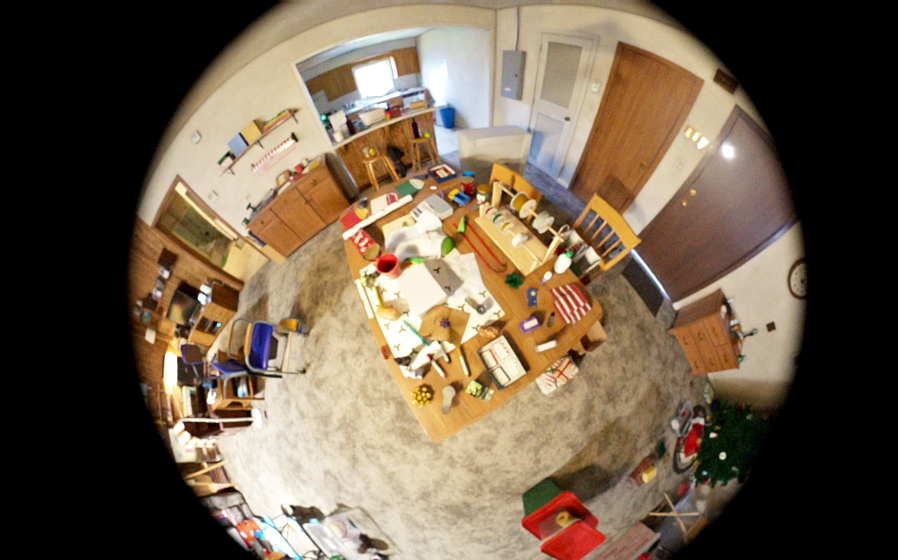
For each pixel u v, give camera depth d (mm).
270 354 1013
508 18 705
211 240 2084
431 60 2155
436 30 1361
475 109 2546
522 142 1599
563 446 1041
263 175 1154
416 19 616
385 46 1687
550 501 624
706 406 795
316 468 907
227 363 613
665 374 1139
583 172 1819
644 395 1104
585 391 1217
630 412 1065
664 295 1500
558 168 2106
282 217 1467
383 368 1375
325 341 1468
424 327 751
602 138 1302
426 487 940
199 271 929
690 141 510
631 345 1327
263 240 1449
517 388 659
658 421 947
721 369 612
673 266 1289
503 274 840
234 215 1118
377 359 1406
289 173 1392
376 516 746
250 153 838
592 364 1304
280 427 1036
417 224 970
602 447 975
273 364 1336
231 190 901
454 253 896
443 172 1186
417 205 1007
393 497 873
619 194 1556
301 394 1232
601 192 1765
